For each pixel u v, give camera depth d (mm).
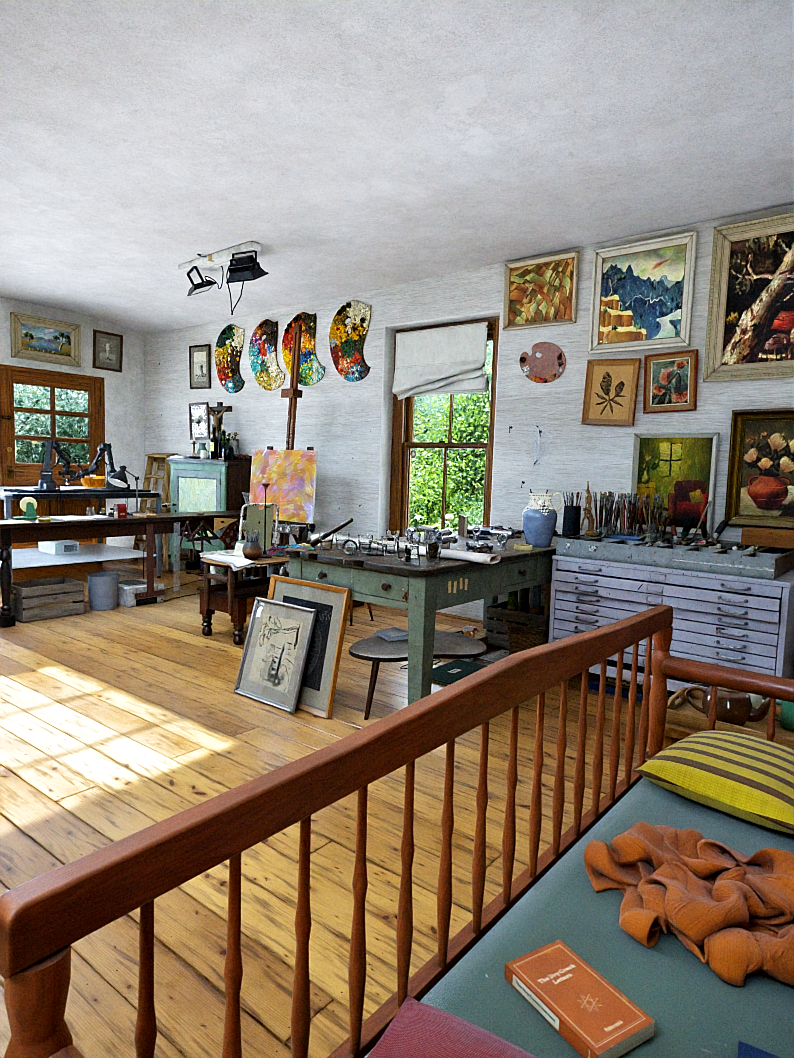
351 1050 997
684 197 3811
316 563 3394
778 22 2352
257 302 6407
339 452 6153
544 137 3178
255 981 1591
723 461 4161
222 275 5276
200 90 2875
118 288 6266
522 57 2578
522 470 5011
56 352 7221
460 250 4808
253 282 5844
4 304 6824
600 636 1575
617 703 1751
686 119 2984
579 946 1112
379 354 5796
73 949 1684
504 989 1019
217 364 7155
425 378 5502
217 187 3876
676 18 2341
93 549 7091
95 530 5173
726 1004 1008
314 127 3149
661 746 2022
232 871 786
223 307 6658
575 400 4727
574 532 4565
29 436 7112
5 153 3555
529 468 4975
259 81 2791
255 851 2111
